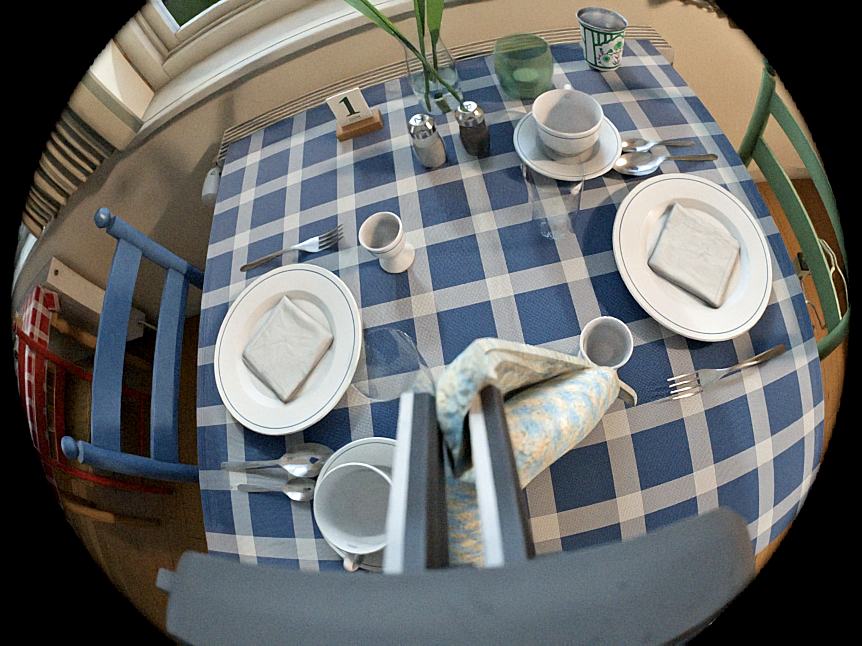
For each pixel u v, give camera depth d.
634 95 0.508
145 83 0.705
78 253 1.004
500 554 0.063
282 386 0.467
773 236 0.383
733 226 0.395
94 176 0.759
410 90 0.610
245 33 0.700
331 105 0.549
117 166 0.768
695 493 0.323
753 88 0.728
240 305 0.515
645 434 0.361
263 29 0.681
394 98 0.611
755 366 0.346
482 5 0.615
